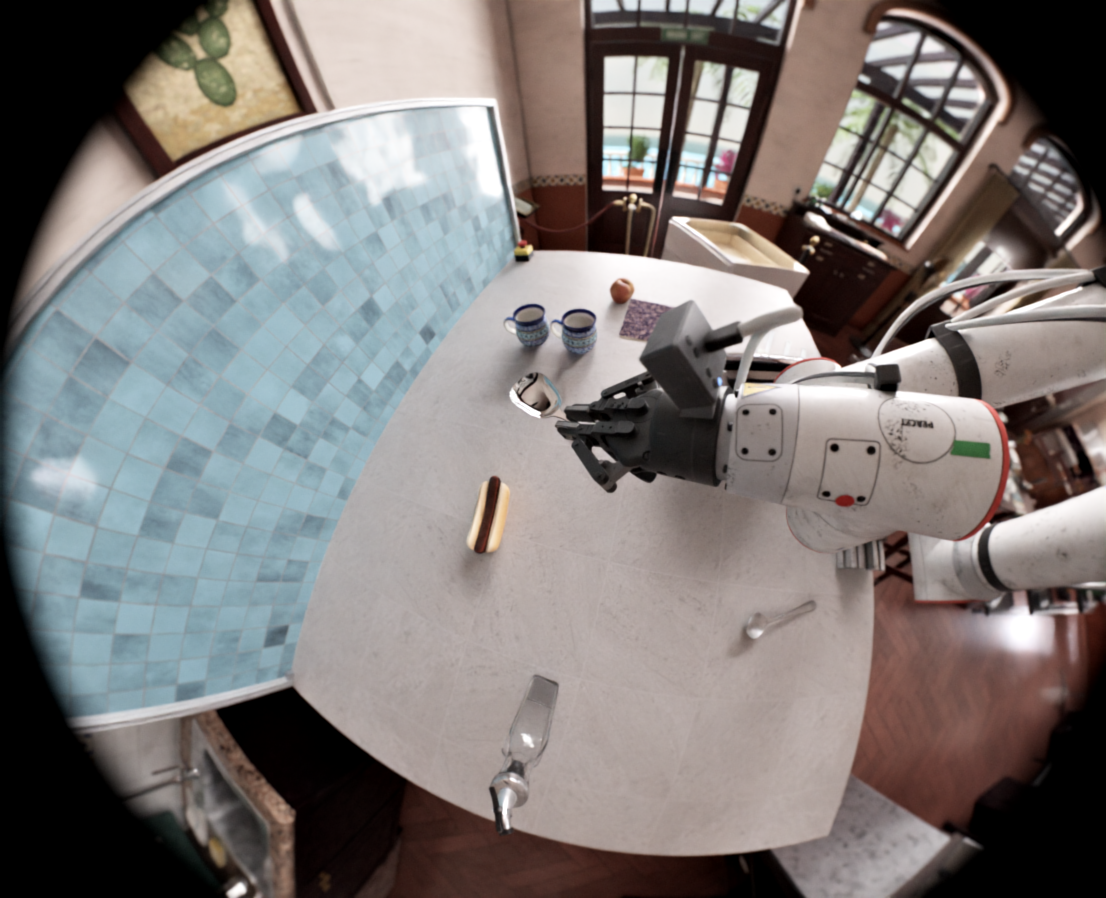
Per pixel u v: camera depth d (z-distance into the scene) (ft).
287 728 1.063
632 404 0.658
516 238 3.036
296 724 1.182
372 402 1.684
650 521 1.415
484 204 2.168
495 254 2.733
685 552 1.314
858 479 0.251
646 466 0.582
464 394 1.957
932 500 0.169
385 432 1.844
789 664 0.926
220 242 0.424
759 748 0.715
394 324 1.693
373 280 1.371
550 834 0.564
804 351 1.992
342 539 1.436
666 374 0.357
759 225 5.394
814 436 0.298
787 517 0.658
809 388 0.340
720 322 2.229
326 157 0.660
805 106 2.093
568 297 2.516
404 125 0.934
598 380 1.929
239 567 0.759
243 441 0.801
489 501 1.398
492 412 1.850
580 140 4.667
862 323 6.291
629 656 1.082
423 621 1.198
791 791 0.509
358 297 1.308
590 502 1.493
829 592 1.071
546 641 1.145
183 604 0.410
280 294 0.815
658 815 0.595
